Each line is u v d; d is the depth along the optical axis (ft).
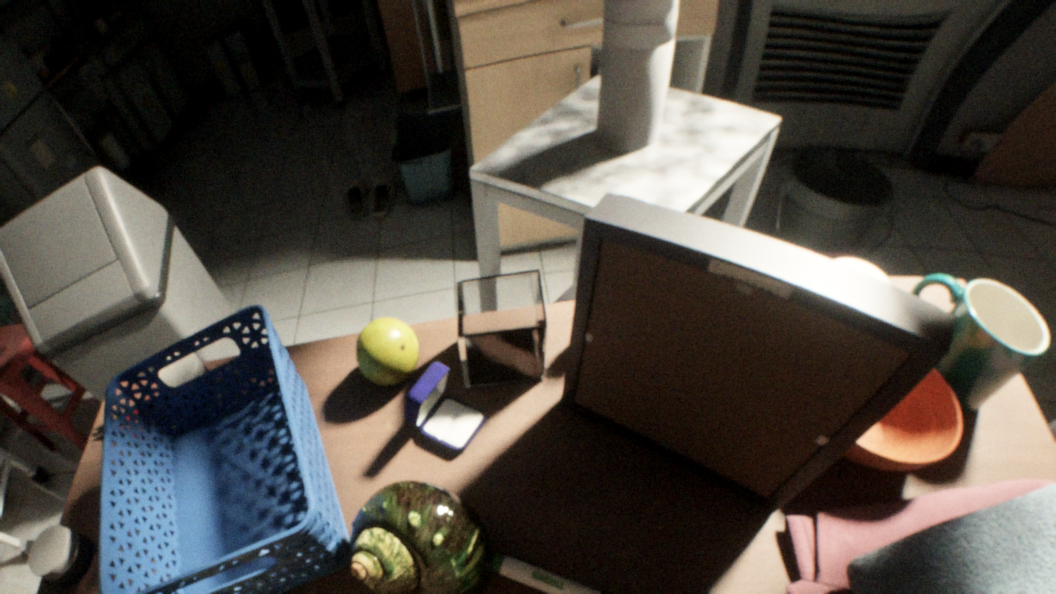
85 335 3.205
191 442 1.812
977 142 3.251
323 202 6.646
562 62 3.228
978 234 3.467
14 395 4.722
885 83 3.448
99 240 2.892
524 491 1.348
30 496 5.822
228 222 7.242
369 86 8.129
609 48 1.630
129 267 2.958
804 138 4.411
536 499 1.328
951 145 3.531
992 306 0.900
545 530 1.283
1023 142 3.103
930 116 3.453
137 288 3.012
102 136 8.422
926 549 0.810
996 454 0.968
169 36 9.435
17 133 5.552
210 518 1.623
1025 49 2.633
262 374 1.741
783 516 1.108
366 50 7.897
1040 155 3.156
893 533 0.972
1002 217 3.435
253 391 1.797
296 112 8.511
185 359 1.859
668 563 1.152
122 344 3.371
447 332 1.687
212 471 1.713
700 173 1.776
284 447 1.657
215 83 10.518
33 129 5.803
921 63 3.064
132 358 3.508
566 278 4.689
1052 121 2.913
